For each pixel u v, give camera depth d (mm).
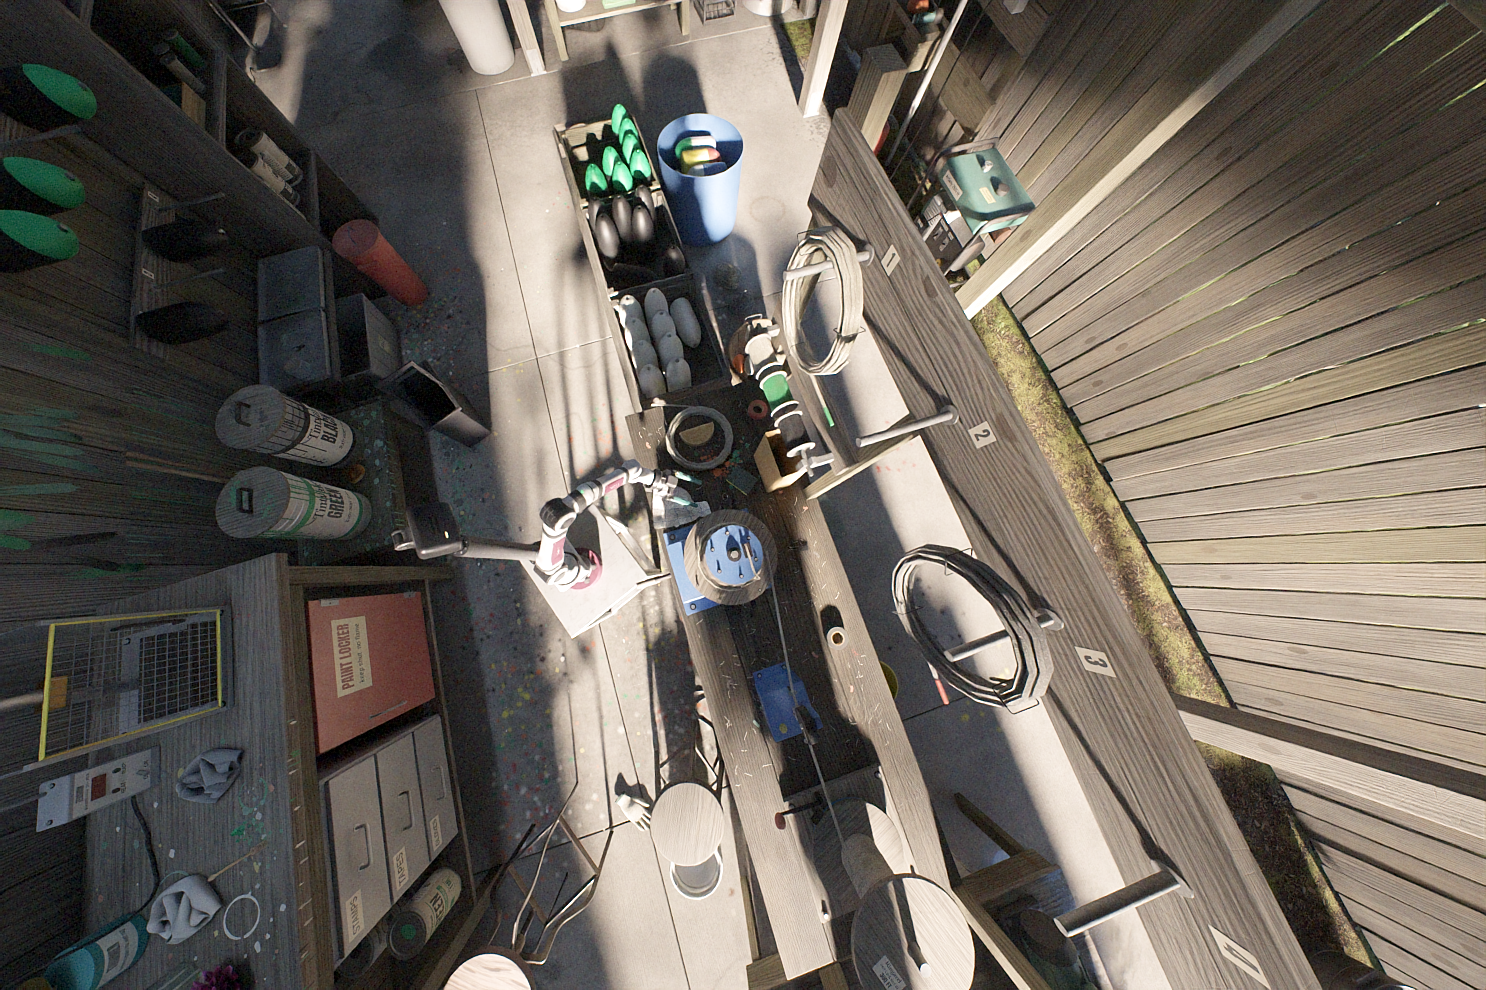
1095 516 1948
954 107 1993
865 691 1028
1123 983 1498
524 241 2357
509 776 1680
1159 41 1343
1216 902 325
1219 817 309
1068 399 2032
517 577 1882
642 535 1929
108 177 1337
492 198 2440
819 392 738
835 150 522
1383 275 1072
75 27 1093
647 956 1528
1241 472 1476
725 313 2229
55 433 1049
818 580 1096
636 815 1629
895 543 1917
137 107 1275
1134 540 1919
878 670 1040
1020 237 1497
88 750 726
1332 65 1049
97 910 863
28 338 1048
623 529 1796
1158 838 360
